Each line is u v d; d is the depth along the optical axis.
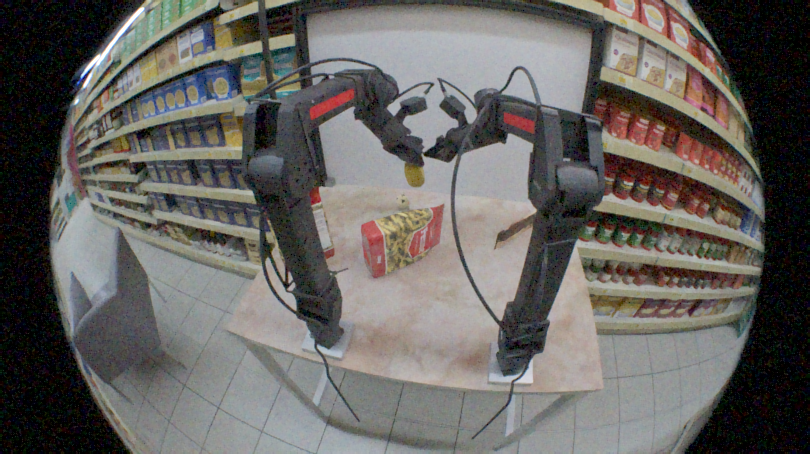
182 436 0.938
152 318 1.158
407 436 1.141
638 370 1.224
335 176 1.038
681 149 0.763
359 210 0.934
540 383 0.500
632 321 1.362
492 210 0.923
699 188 0.831
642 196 0.930
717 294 1.043
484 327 0.613
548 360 0.537
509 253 0.780
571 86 0.681
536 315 0.344
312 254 0.439
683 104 0.618
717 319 1.164
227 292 1.770
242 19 0.901
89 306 0.897
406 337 0.602
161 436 0.869
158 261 1.962
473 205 0.944
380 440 1.124
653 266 1.217
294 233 0.394
